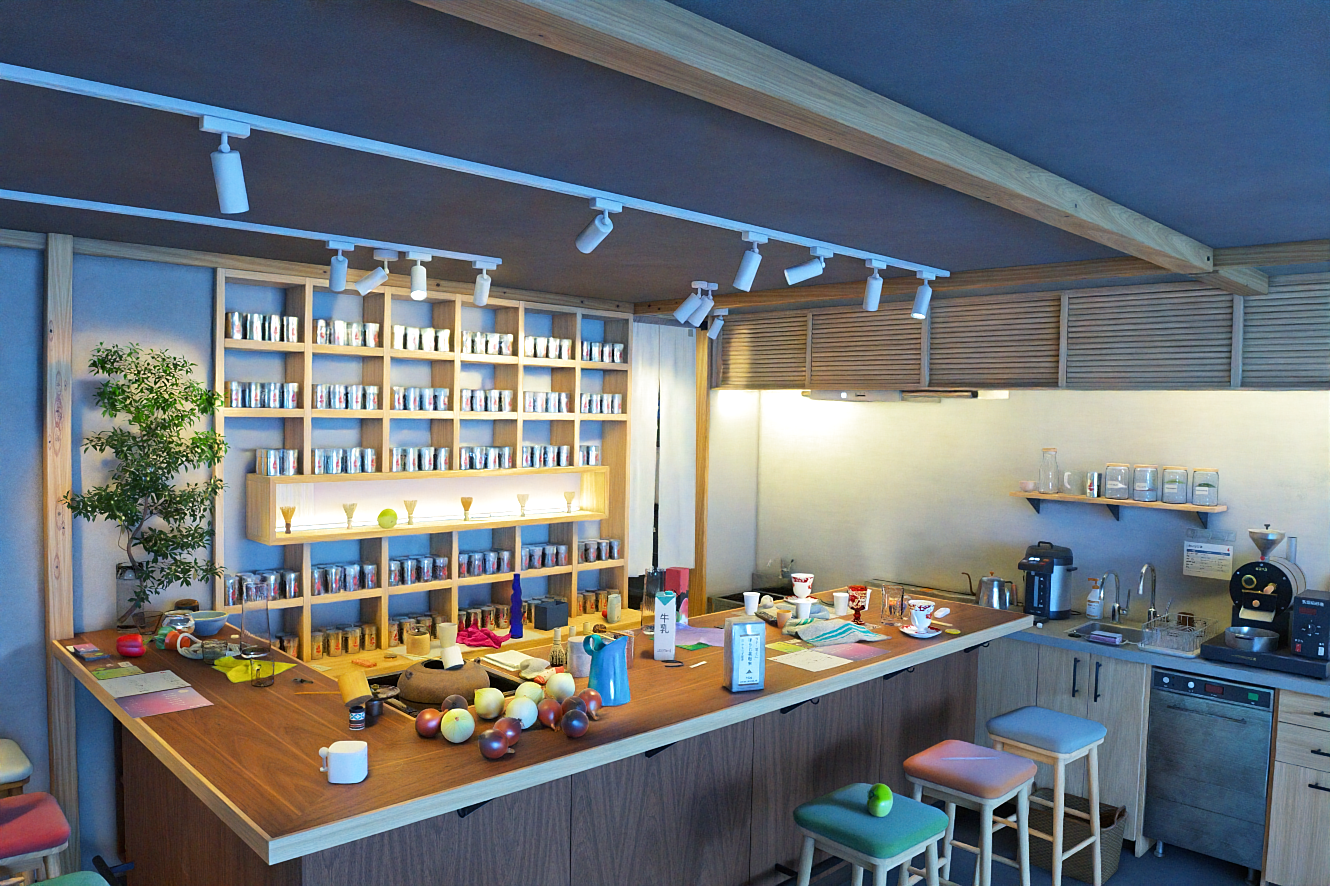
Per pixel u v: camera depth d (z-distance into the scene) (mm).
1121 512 4389
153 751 2325
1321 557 3796
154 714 2478
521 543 4888
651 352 5349
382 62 1558
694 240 3169
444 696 2699
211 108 1786
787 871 3219
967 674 4150
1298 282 3488
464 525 4345
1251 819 3499
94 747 3379
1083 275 3350
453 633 4184
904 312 4719
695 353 5593
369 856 2193
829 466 5601
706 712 2647
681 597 3645
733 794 3089
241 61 1553
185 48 1492
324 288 3957
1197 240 2906
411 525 4252
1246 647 3522
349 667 3843
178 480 3557
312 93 1717
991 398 4852
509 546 4649
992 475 4859
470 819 2386
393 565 4165
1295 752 3366
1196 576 4151
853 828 2531
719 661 3198
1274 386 3554
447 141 2030
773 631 3655
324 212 2799
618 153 2107
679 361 5515
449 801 2056
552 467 4739
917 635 3574
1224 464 4065
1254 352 3609
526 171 2282
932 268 3611
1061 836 3249
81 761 3349
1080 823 3574
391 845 2232
